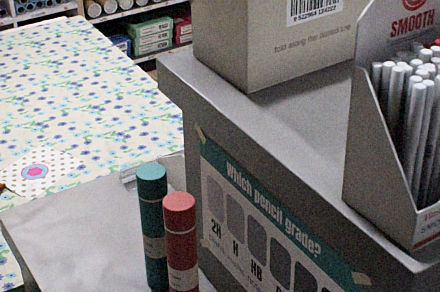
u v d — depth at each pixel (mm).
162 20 3791
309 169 778
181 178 1286
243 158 865
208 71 966
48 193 1757
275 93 914
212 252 1090
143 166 1030
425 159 663
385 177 663
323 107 884
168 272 1026
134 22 3777
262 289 977
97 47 2413
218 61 949
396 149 673
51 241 1218
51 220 1263
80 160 1867
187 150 1056
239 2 862
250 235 959
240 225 976
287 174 787
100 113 2062
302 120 860
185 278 1012
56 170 1833
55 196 1320
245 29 870
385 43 660
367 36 642
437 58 650
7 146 1930
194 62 988
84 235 1229
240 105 891
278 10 878
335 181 759
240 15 869
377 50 658
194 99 934
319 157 796
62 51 2394
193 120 956
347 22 953
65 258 1182
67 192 1329
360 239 703
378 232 691
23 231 1240
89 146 1923
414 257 661
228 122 871
